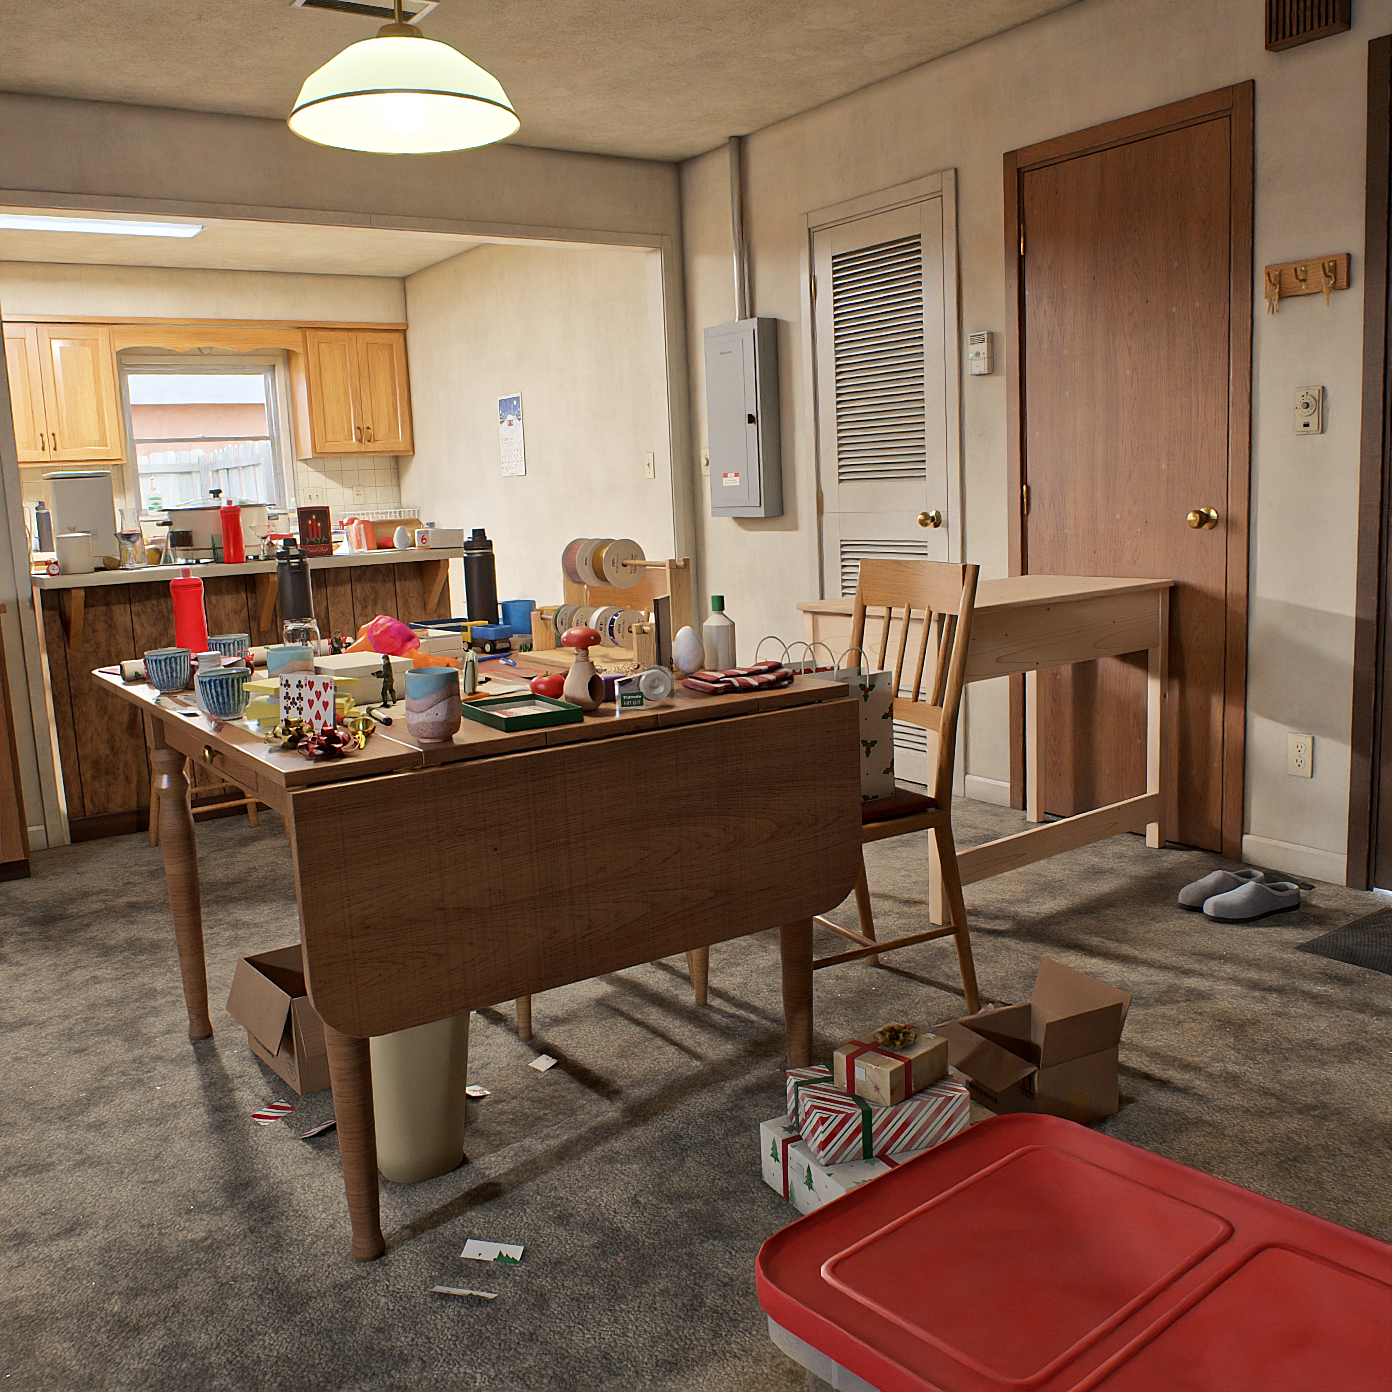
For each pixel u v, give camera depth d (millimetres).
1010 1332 765
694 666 2401
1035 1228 871
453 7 3584
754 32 3903
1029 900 3418
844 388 4825
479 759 1871
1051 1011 2401
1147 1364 731
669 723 2054
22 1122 2403
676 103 4606
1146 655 3849
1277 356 3388
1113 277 3776
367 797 1764
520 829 1899
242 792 4749
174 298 7281
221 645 2696
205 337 7421
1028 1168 947
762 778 2137
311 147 4639
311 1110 2410
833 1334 770
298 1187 2138
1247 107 3351
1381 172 3090
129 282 7142
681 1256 1901
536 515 6939
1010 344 4110
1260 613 3523
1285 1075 2370
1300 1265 814
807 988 2336
